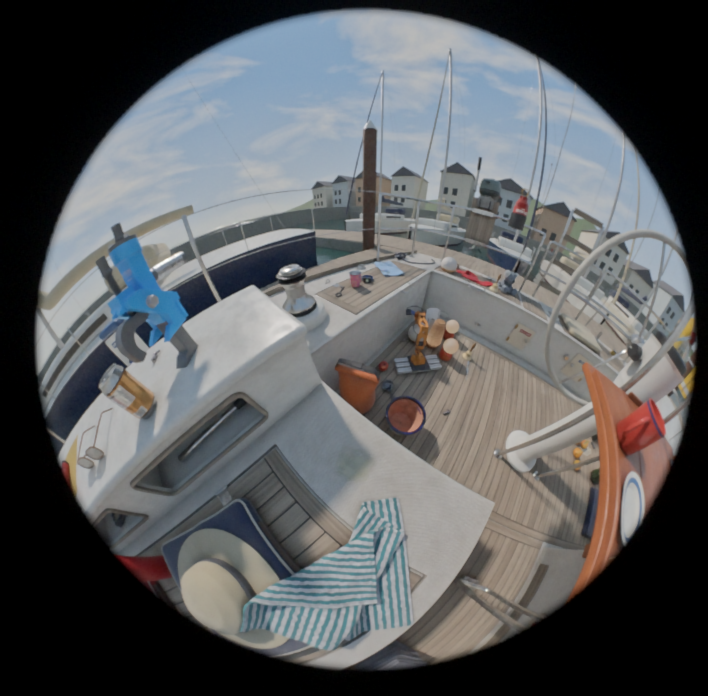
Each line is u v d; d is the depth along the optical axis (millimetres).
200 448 277
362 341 921
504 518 363
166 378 207
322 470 323
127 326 103
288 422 408
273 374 330
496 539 297
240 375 249
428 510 248
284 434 382
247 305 404
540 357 963
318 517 239
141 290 119
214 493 222
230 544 120
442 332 1073
